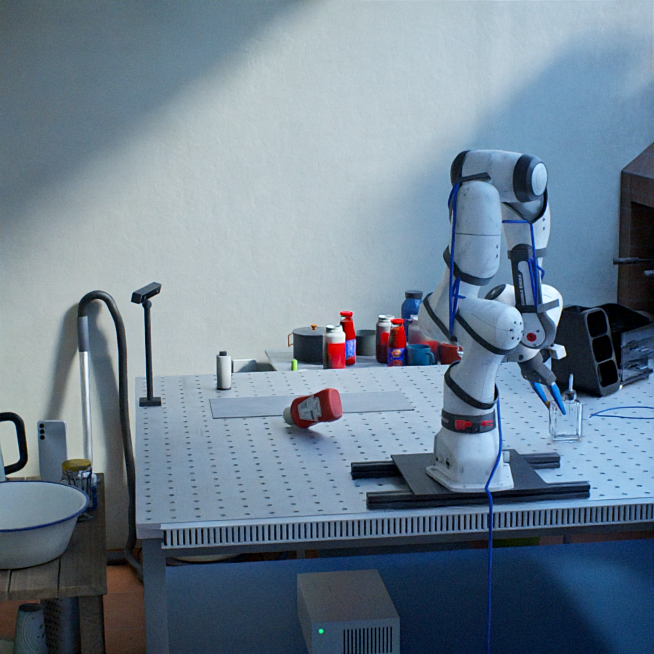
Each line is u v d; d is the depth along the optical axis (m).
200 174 4.781
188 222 4.807
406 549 4.824
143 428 3.561
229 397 3.867
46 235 4.735
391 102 4.841
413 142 4.882
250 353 4.933
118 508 4.964
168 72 4.696
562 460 3.261
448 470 2.997
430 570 4.137
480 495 2.961
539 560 4.208
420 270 4.976
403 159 4.887
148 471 3.201
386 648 3.521
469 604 3.882
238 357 4.929
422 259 4.969
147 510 2.934
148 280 4.823
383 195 4.901
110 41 4.645
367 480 3.125
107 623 4.346
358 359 4.736
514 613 3.817
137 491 3.058
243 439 3.456
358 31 4.775
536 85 4.914
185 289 4.850
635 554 4.248
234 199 4.817
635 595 3.932
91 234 4.760
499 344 2.911
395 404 3.763
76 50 4.633
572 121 4.961
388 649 3.523
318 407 3.484
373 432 3.510
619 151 5.012
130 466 4.896
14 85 4.622
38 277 4.758
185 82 4.712
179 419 3.644
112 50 4.652
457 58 4.849
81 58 4.640
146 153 4.737
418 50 4.821
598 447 3.363
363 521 2.886
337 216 4.888
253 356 4.937
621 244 5.046
